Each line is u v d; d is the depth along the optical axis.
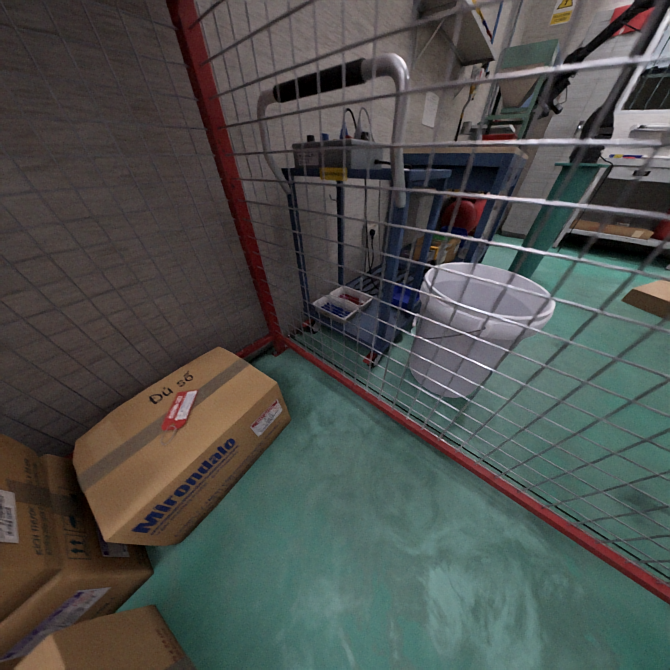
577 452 0.640
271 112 0.606
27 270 0.391
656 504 0.529
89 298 0.440
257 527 0.511
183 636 0.381
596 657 0.353
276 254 0.829
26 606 0.267
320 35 0.615
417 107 1.137
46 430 0.505
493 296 0.768
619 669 0.341
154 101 0.392
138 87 0.403
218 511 0.534
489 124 1.418
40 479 0.374
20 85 0.310
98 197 0.425
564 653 0.359
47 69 0.321
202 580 0.440
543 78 1.037
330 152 0.556
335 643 0.378
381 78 0.862
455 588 0.431
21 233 0.369
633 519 0.507
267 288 0.772
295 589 0.432
